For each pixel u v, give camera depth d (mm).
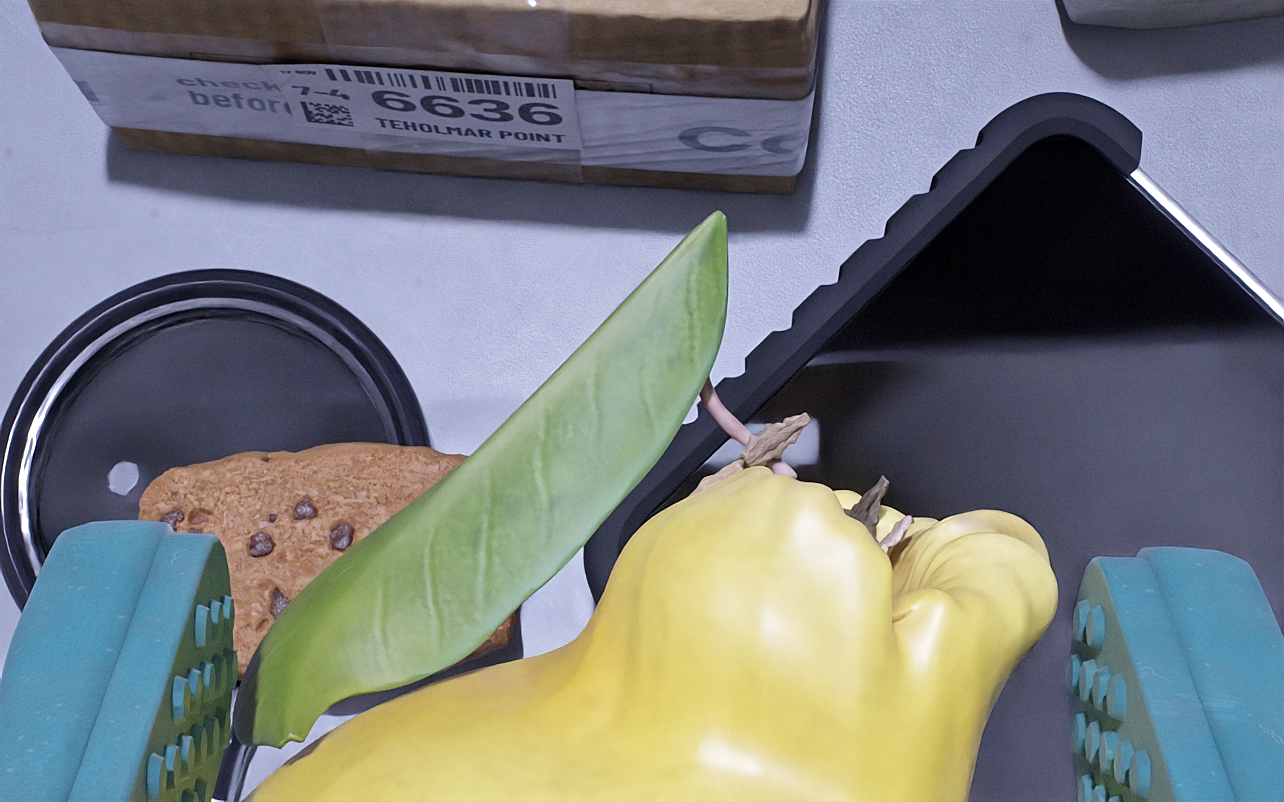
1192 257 476
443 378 508
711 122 467
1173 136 518
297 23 435
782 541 158
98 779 134
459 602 169
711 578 157
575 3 420
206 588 157
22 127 522
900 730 157
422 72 450
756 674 155
